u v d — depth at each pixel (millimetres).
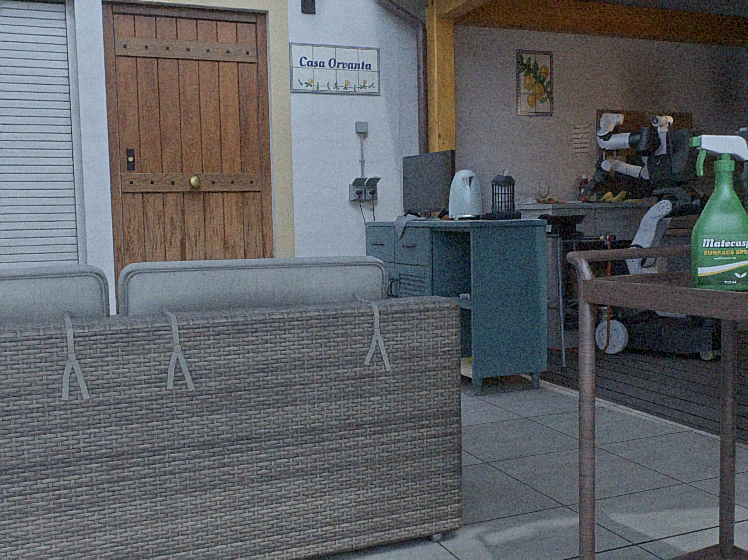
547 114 5594
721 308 1181
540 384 3952
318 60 4940
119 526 1736
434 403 2009
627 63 5835
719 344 4460
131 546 1748
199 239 4818
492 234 3672
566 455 2796
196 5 4659
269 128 4923
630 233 5102
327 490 1915
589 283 1421
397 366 1964
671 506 2295
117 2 4540
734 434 1643
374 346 1933
